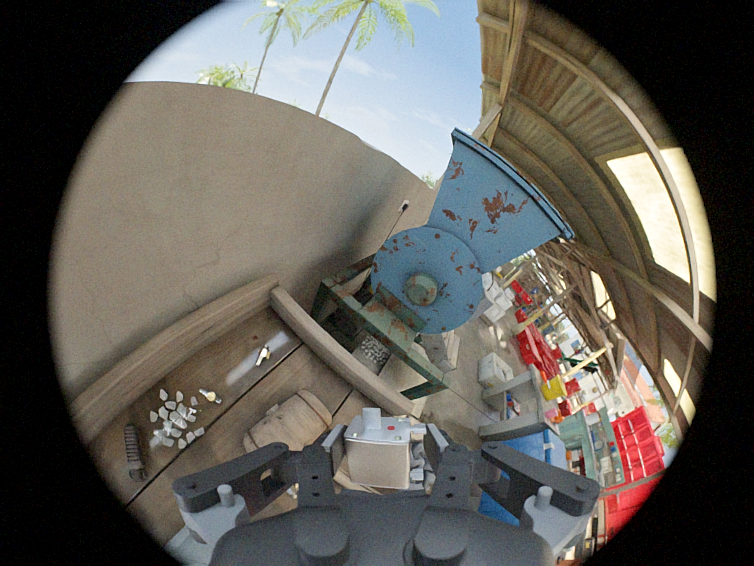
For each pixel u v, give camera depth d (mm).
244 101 86
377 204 660
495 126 1160
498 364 1872
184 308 206
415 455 280
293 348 352
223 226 207
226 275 278
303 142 215
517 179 233
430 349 654
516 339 3522
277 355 321
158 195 76
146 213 72
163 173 67
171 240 128
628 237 543
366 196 546
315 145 240
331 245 612
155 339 121
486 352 2266
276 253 387
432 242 416
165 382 136
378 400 343
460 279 425
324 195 381
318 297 559
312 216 406
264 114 123
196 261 191
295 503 136
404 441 78
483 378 1683
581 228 1626
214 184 144
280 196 275
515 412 1199
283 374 302
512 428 938
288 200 301
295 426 190
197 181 118
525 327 3579
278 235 350
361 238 801
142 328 117
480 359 2057
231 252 258
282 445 56
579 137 441
